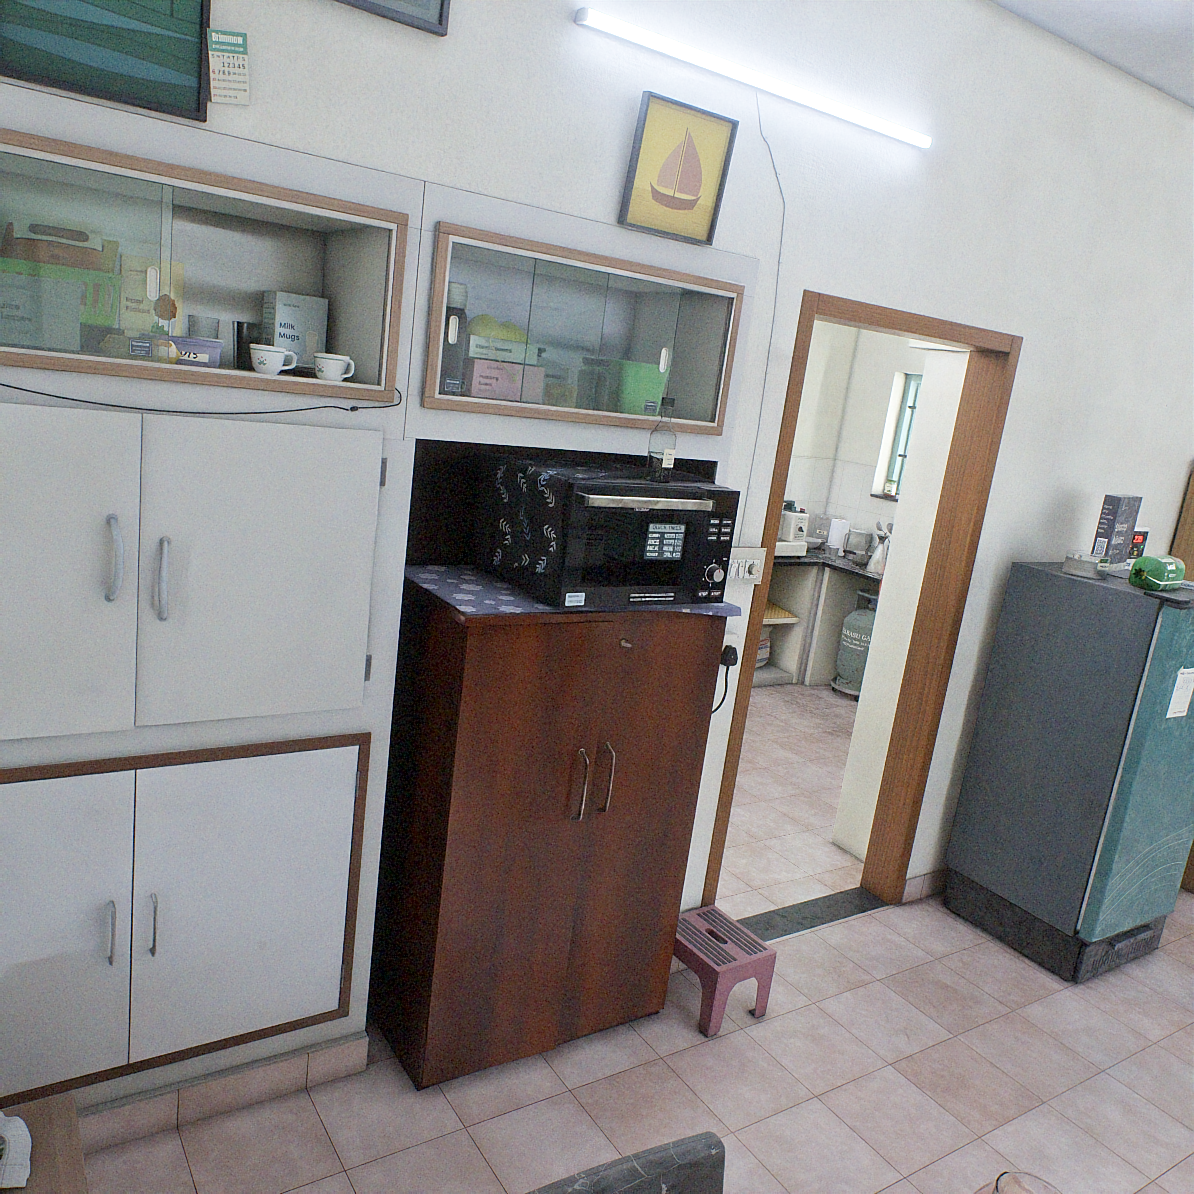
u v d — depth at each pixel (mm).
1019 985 3343
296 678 2193
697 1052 2797
